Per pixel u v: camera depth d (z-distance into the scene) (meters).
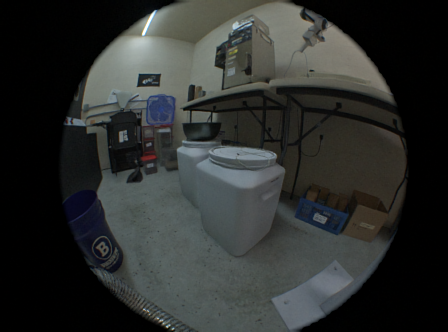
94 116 1.105
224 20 1.168
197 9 0.756
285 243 0.639
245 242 0.527
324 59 0.644
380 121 0.411
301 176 1.137
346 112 0.646
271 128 1.272
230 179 0.458
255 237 0.594
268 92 0.670
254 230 0.550
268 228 0.703
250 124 1.460
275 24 0.766
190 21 1.077
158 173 1.605
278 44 0.893
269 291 0.351
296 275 0.411
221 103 1.219
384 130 0.437
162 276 0.372
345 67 0.528
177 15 0.797
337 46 0.461
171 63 1.849
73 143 0.357
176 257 0.507
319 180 1.006
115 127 1.268
